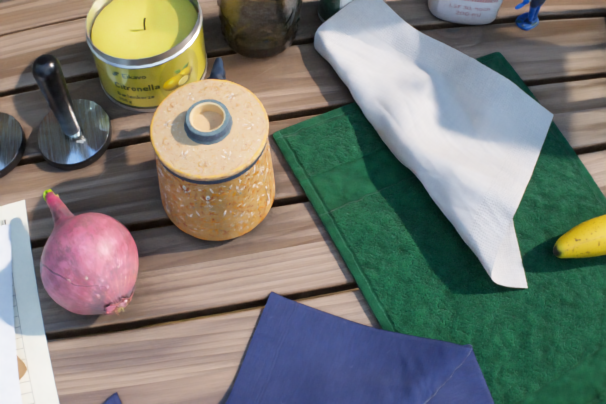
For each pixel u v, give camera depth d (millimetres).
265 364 454
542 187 528
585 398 446
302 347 461
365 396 436
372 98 541
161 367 451
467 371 453
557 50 605
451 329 469
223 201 443
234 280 484
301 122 545
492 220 478
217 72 473
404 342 459
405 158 512
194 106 425
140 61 490
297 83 569
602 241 474
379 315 472
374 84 550
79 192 512
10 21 595
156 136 425
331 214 508
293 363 455
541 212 517
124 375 447
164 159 418
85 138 523
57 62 449
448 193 490
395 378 442
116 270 423
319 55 584
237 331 467
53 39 584
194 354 457
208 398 443
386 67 574
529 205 519
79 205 506
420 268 491
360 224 505
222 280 484
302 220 509
